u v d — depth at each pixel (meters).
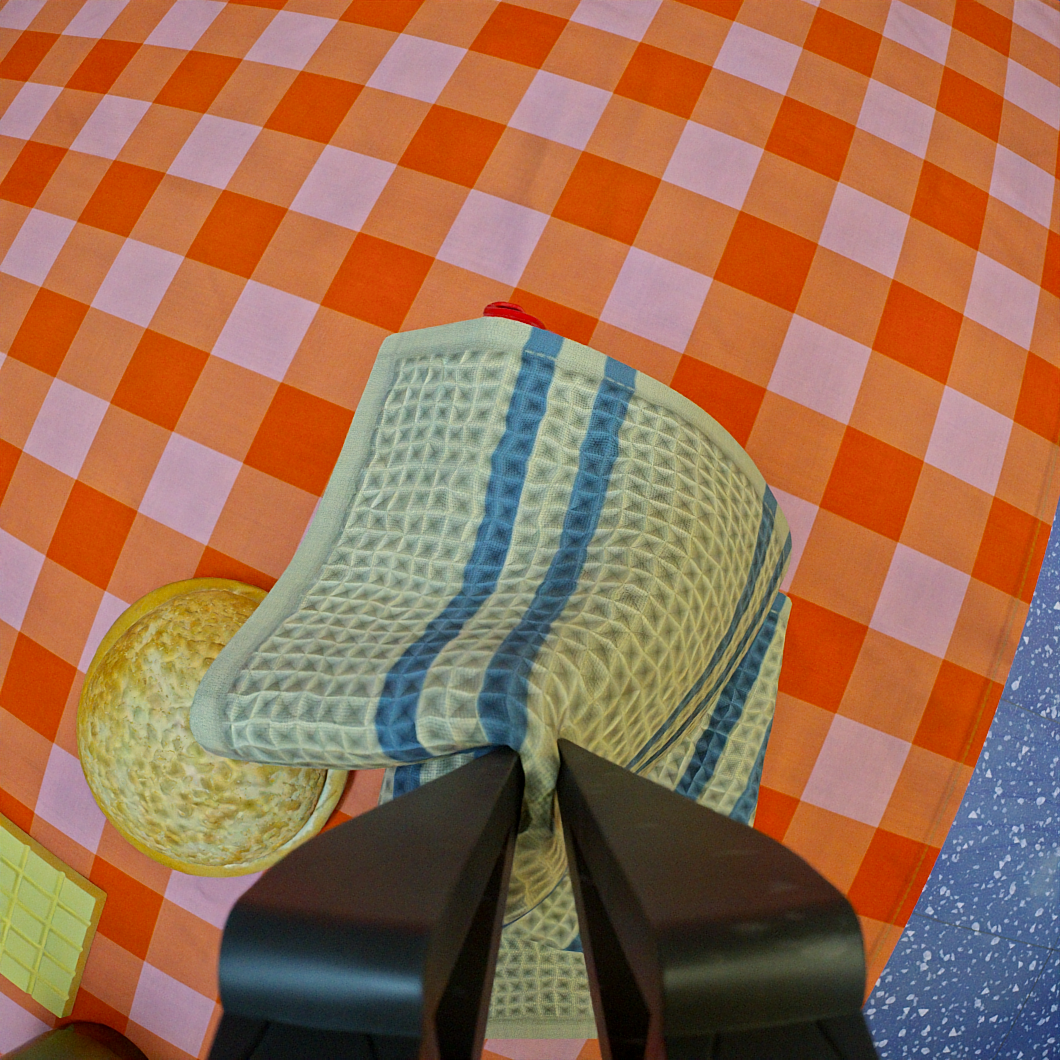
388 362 0.217
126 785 0.234
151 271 0.301
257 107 0.311
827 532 0.286
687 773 0.264
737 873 0.077
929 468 0.289
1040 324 0.297
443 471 0.195
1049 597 0.283
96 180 0.308
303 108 0.310
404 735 0.135
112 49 0.319
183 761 0.231
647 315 0.296
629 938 0.076
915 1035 0.260
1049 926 0.265
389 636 0.164
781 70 0.312
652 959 0.066
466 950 0.102
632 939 0.075
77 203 0.306
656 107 0.309
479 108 0.309
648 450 0.196
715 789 0.259
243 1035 0.059
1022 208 0.304
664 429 0.201
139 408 0.293
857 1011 0.062
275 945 0.063
